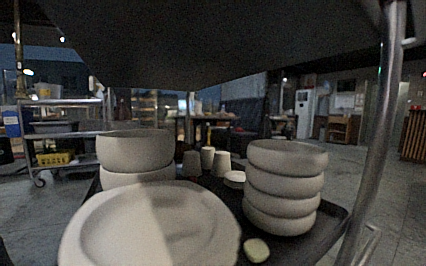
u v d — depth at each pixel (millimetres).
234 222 166
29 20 1998
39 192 1217
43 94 1283
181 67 389
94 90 2683
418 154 2256
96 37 210
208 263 114
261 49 262
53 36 3105
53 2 128
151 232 183
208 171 534
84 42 222
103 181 277
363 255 144
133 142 258
